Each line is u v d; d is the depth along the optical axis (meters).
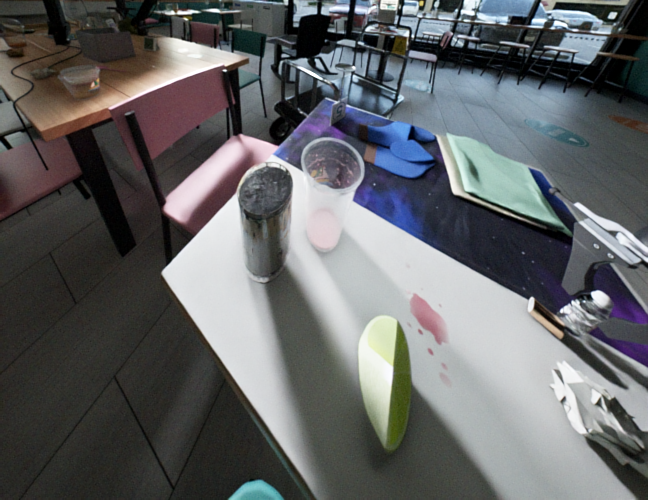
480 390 0.198
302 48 2.423
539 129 1.869
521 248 0.319
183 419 0.504
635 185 1.311
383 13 3.981
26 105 0.595
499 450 0.172
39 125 0.517
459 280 0.278
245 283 0.261
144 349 0.597
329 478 0.158
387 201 0.380
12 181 0.636
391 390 0.179
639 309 0.261
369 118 0.647
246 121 1.694
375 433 0.175
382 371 0.191
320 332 0.226
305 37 2.345
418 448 0.171
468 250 0.312
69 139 0.590
